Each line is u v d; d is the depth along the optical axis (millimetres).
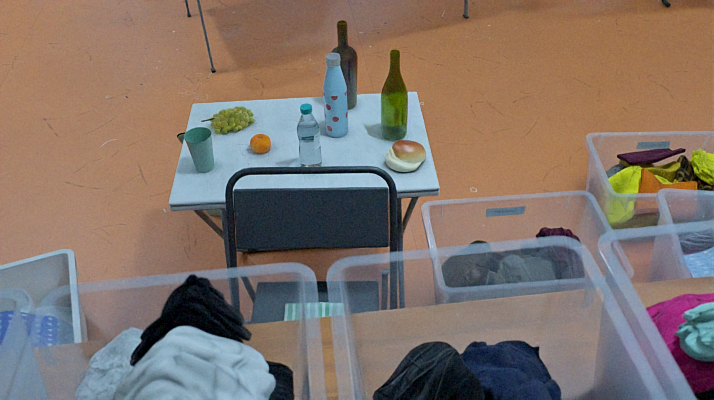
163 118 3218
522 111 3182
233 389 780
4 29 3993
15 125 3206
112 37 3877
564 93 3293
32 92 3434
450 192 2745
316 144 1771
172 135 3108
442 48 3673
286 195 1624
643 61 3509
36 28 3992
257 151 1888
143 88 3435
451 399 887
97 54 3725
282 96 3341
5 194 2812
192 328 846
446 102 3259
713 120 3085
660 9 3965
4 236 2615
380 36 3798
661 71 3427
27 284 2162
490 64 3527
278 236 1650
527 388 890
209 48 3457
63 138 3113
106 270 2461
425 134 1956
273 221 1641
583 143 2977
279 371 990
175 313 870
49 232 2626
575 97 3263
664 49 3600
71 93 3416
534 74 3438
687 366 927
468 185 2776
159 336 886
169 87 3435
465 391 875
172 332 813
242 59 3638
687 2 4027
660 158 2441
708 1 4030
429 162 1852
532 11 3989
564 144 2975
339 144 1929
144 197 2773
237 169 1851
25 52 3766
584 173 2816
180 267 2463
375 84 3404
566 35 3749
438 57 3598
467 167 2868
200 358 777
